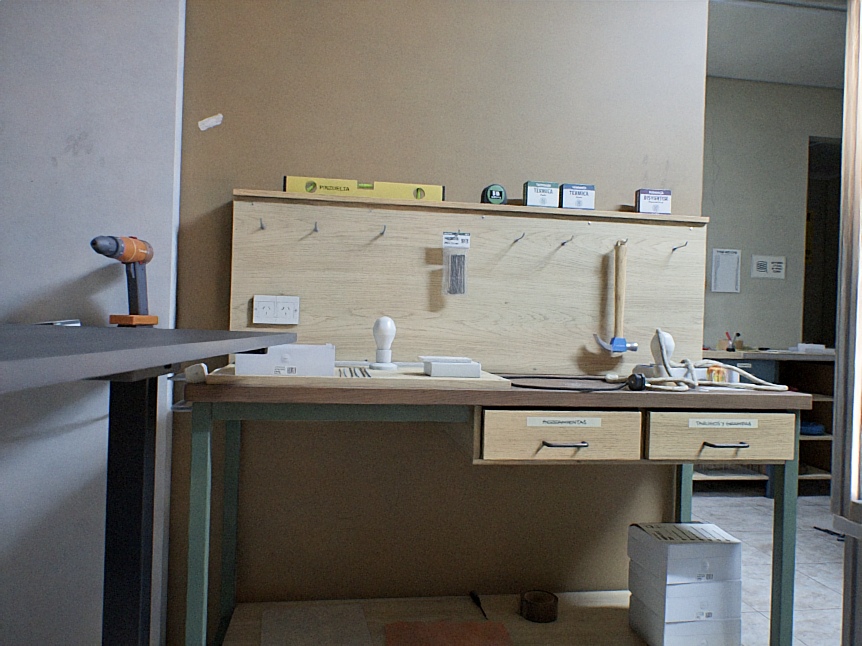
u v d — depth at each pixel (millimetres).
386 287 1801
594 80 1992
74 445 1711
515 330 1857
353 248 1786
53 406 1703
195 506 1337
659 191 1944
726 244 4524
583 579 1998
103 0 1714
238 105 1835
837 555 2966
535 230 1864
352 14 1880
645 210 1941
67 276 1705
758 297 4563
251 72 1839
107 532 1227
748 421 1502
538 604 1764
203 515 1340
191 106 1816
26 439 1693
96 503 1720
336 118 1876
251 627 1682
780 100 4578
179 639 1821
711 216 4506
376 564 1902
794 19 3644
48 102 1695
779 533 1548
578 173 1986
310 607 1801
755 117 4550
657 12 2021
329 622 1715
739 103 4531
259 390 1333
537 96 1965
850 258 900
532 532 1973
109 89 1718
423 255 1816
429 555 1926
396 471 1909
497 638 1652
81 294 1711
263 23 1843
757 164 4555
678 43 2032
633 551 1729
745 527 3345
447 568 1934
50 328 1078
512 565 1964
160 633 1755
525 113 1960
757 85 4550
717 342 4519
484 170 1942
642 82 2015
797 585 2598
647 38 2016
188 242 1817
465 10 1930
